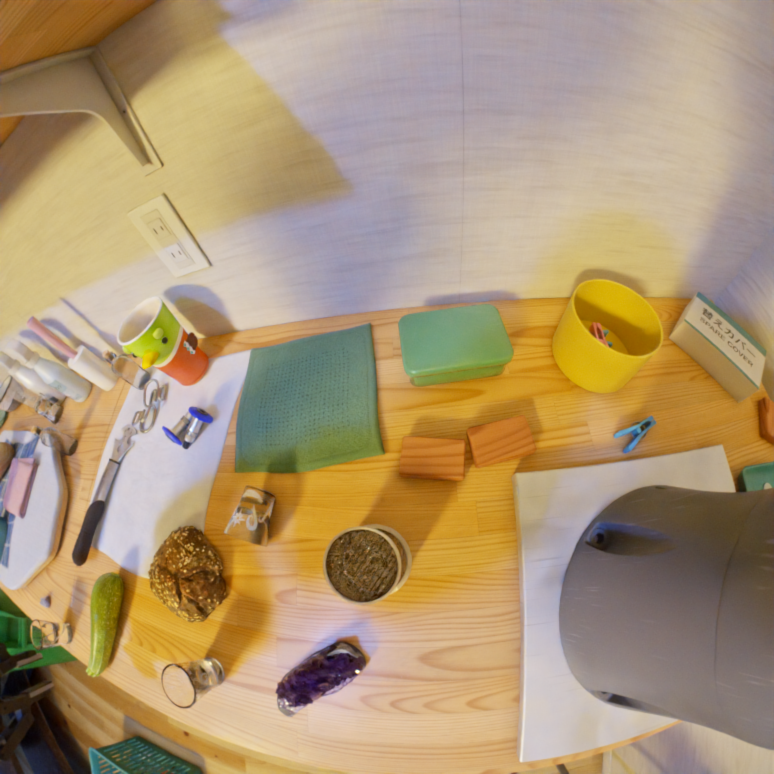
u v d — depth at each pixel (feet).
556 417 1.064
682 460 0.829
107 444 1.272
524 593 0.737
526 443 0.976
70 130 0.464
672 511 0.549
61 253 0.867
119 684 0.617
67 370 1.340
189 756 1.745
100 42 0.287
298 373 1.310
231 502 1.051
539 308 1.343
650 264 1.119
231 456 1.155
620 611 0.481
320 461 1.081
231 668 0.712
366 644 0.754
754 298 0.960
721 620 0.239
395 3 0.399
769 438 0.777
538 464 0.988
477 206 0.969
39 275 0.922
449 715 0.598
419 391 1.201
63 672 2.114
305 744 0.559
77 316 1.251
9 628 1.118
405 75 0.579
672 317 1.220
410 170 0.851
